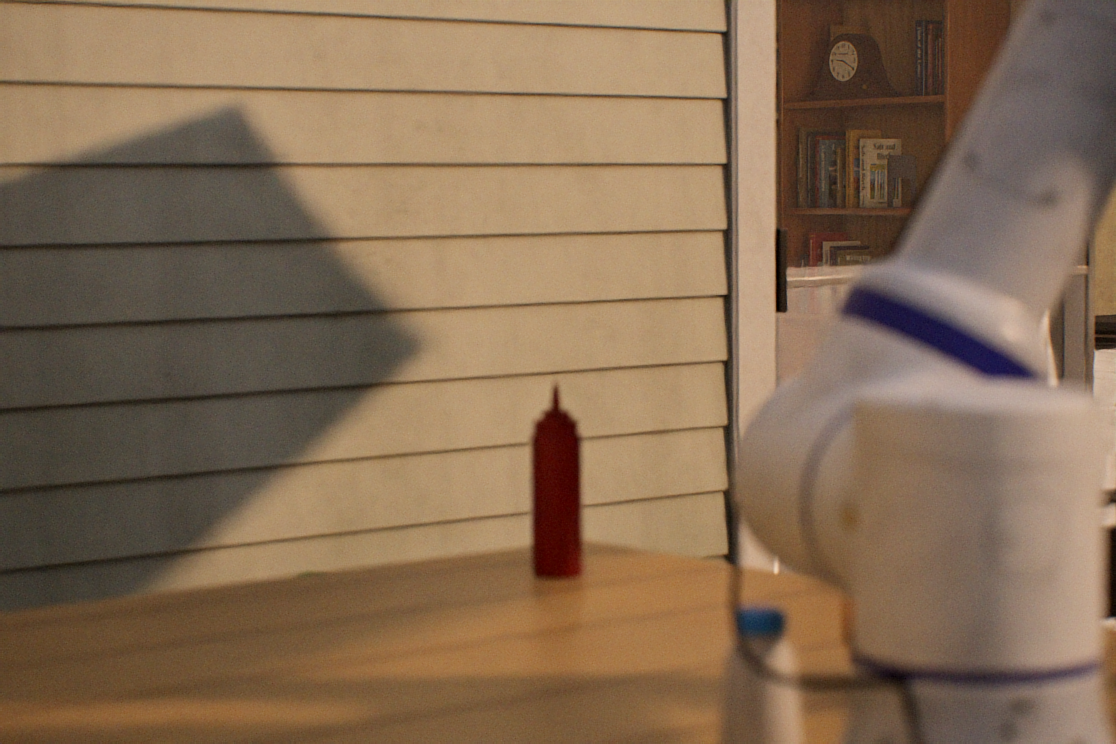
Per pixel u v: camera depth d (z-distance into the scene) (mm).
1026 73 1715
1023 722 1487
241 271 3642
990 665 1484
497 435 3954
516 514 3993
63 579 3487
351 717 1925
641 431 4143
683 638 2251
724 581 2577
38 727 1899
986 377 1674
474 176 3903
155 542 3572
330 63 3719
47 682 2075
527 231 3969
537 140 3975
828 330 1738
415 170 3832
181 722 1912
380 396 3812
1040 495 1481
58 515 3476
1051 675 1492
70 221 3461
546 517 2602
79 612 2423
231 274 3631
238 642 2252
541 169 3988
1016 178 1697
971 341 1670
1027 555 1481
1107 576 3147
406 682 2060
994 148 1709
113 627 2337
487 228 3919
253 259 3655
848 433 1610
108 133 3492
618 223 4089
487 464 3949
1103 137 1705
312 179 3713
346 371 3765
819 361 1722
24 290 3423
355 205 3761
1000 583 1480
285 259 3690
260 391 3677
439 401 3882
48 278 3446
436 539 3893
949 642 1488
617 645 2219
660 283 4154
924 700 1498
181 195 3572
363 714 1935
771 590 2516
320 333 3736
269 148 3658
